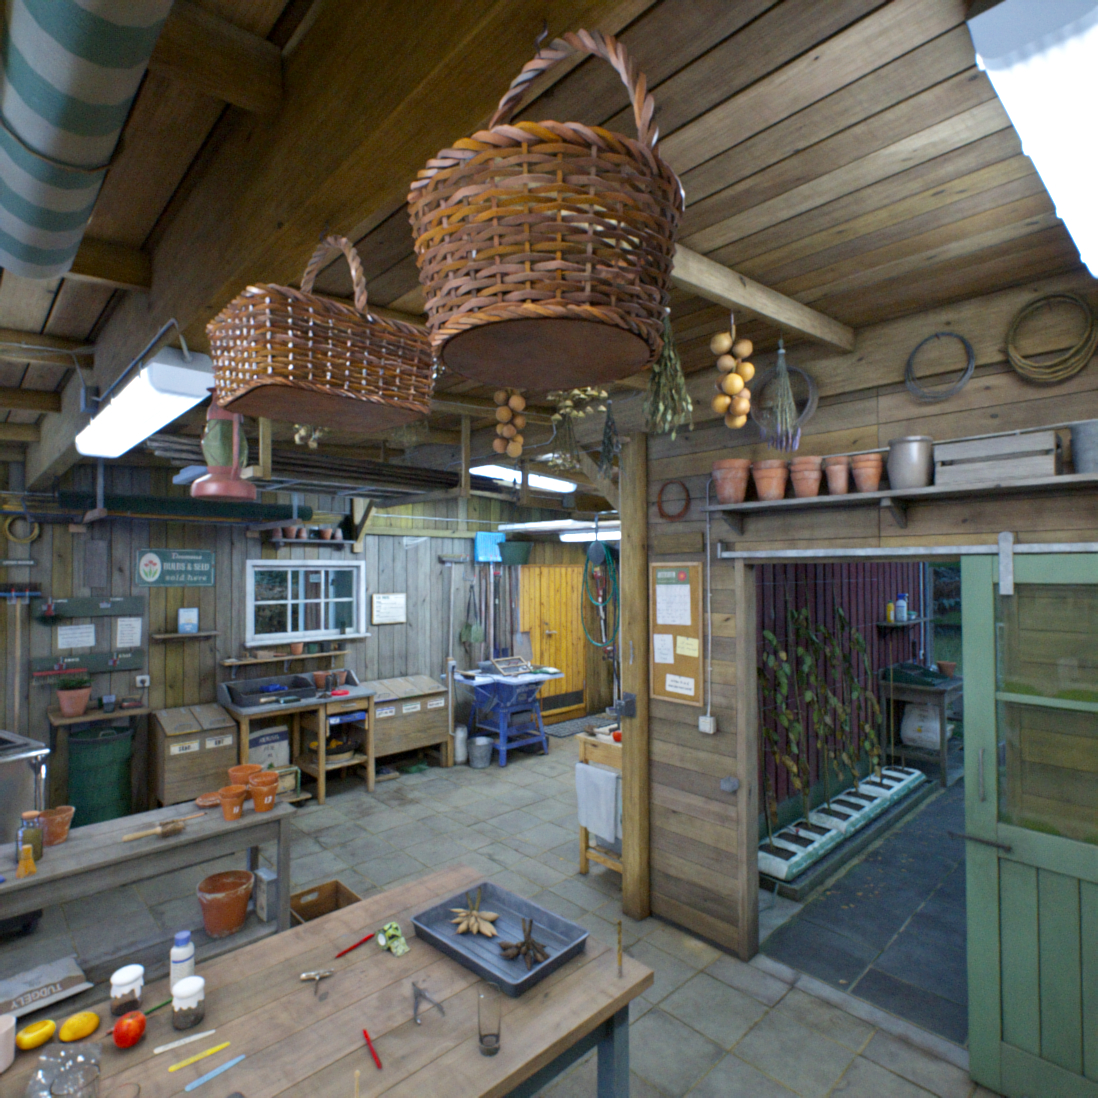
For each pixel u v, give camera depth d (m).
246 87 0.984
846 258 1.960
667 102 1.206
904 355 2.536
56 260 1.121
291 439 4.574
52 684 4.421
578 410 3.844
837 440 2.768
